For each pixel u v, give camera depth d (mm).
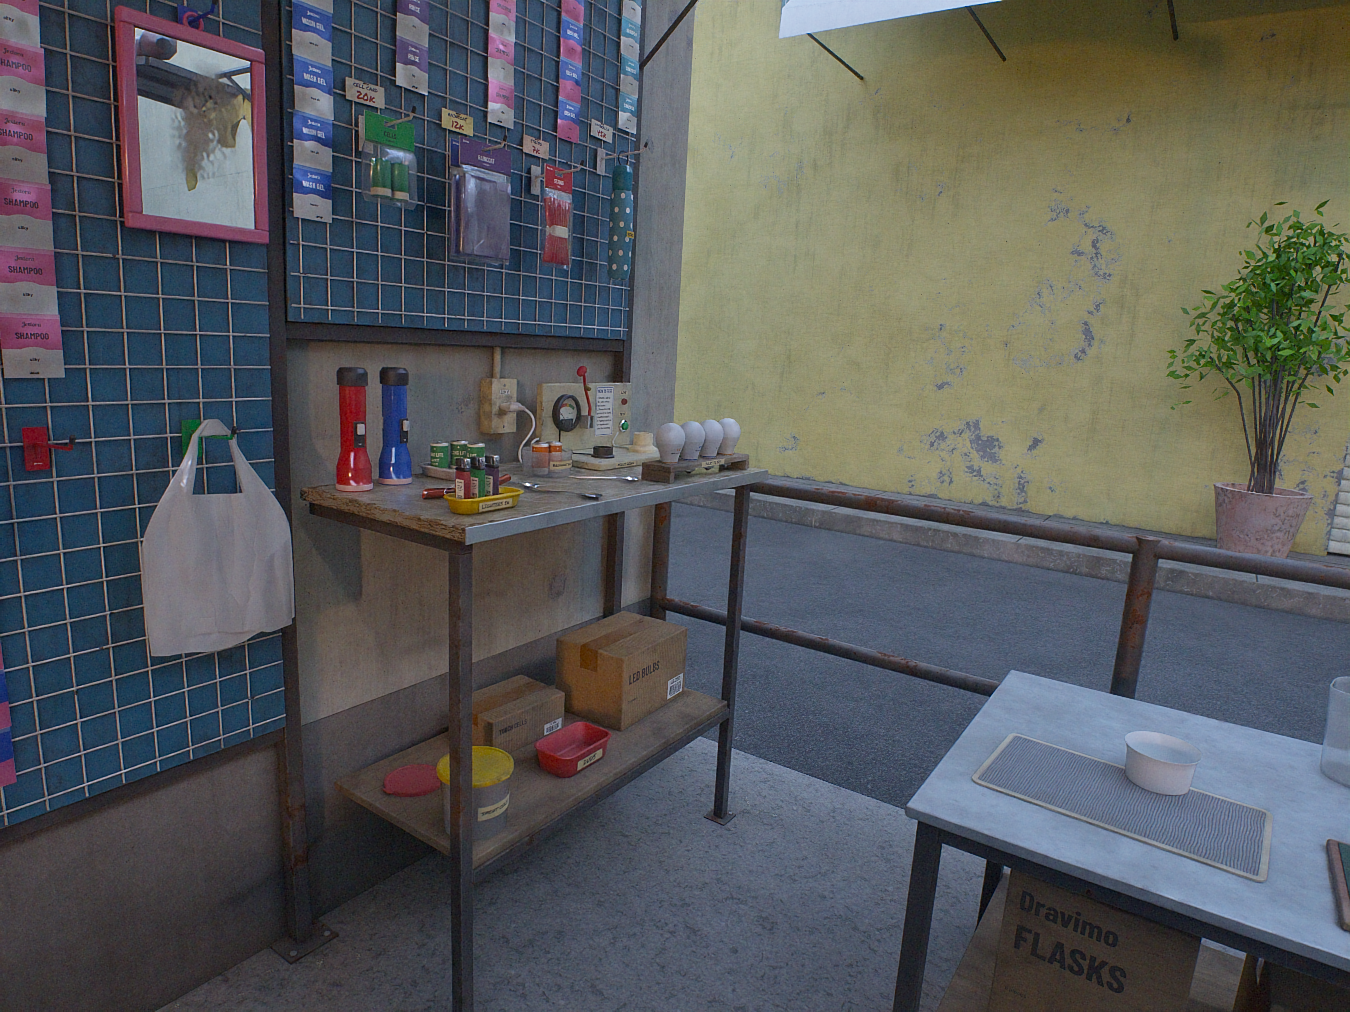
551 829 1450
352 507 1283
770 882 1781
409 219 1473
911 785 2225
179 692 1251
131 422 1140
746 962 1539
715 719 1902
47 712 1107
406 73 1408
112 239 1089
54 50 999
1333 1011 1001
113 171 1076
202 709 1291
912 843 1951
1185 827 1048
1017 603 3987
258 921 1478
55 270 1040
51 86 1003
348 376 1315
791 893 1748
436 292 1548
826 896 1743
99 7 1031
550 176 1643
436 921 1603
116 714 1180
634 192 1994
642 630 1910
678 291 2277
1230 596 4188
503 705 1671
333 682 1541
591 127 1814
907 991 1132
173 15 1104
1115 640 3508
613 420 1987
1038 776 1167
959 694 2855
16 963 1154
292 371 1382
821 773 2267
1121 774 1182
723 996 1453
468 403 1714
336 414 1463
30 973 1171
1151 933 1043
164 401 1170
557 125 1736
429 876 1738
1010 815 1067
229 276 1222
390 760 1593
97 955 1248
